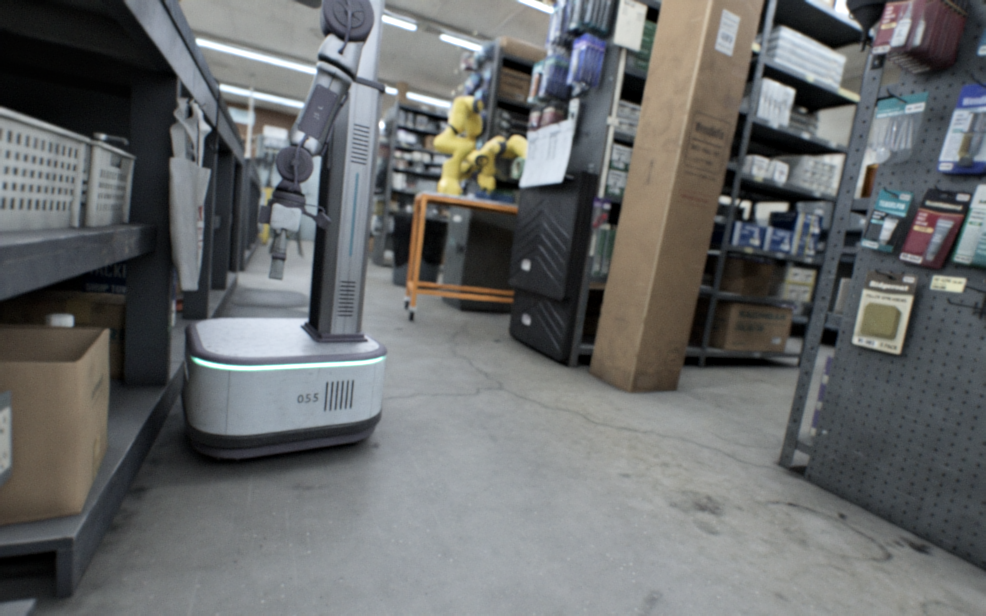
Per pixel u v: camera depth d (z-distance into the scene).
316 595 0.730
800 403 1.420
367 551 0.843
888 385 1.217
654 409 1.858
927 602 0.905
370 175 1.204
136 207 1.127
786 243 2.876
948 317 1.118
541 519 1.012
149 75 1.093
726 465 1.416
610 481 1.221
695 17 1.897
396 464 1.165
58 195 0.734
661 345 2.070
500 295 3.759
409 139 6.413
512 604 0.764
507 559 0.870
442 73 6.222
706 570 0.914
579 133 2.386
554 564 0.874
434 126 6.764
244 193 4.130
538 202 2.528
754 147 3.282
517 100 4.038
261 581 0.744
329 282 1.205
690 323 2.131
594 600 0.796
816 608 0.848
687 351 2.672
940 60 1.114
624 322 2.089
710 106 1.943
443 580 0.797
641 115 2.112
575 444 1.425
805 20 2.814
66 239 0.650
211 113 1.670
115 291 1.565
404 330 2.693
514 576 0.828
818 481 1.355
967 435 1.075
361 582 0.769
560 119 2.448
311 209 10.577
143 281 1.159
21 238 0.563
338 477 1.072
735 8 1.908
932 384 1.137
